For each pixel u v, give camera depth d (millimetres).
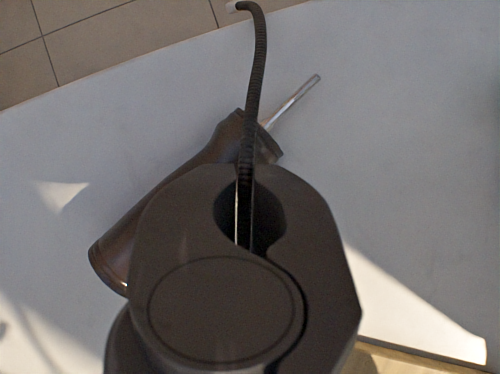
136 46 1030
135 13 1018
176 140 277
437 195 287
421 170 284
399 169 283
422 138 281
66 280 289
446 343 304
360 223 288
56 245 285
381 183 285
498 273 297
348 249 291
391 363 287
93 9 1012
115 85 271
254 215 177
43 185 279
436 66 274
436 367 290
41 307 292
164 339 93
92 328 295
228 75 272
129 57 1034
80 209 282
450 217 290
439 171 284
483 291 299
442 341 304
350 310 102
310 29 269
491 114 279
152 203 144
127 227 243
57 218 282
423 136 281
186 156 279
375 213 288
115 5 1013
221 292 107
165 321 98
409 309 299
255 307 103
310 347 92
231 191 167
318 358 89
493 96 278
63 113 272
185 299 104
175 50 268
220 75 272
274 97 275
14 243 284
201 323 98
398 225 289
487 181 286
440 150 282
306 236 128
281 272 114
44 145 275
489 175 286
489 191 288
